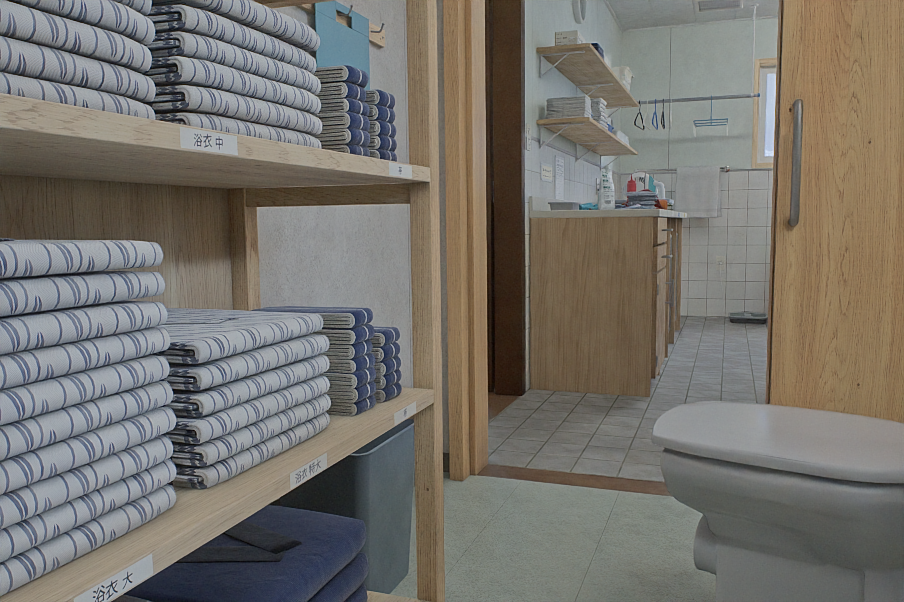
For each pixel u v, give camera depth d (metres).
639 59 6.257
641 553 1.820
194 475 0.819
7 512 0.574
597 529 1.965
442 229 2.349
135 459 0.695
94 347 0.652
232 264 1.414
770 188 6.019
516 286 3.436
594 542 1.886
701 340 5.036
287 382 0.937
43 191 1.025
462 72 2.235
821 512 1.182
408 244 2.221
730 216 6.144
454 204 2.253
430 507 1.325
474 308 2.336
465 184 2.286
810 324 1.965
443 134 2.315
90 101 0.640
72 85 0.637
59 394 0.615
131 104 0.685
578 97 3.588
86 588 0.597
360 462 1.462
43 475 0.604
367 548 1.503
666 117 6.233
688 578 1.690
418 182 1.267
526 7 3.401
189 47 0.765
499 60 3.351
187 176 1.045
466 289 2.320
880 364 1.919
